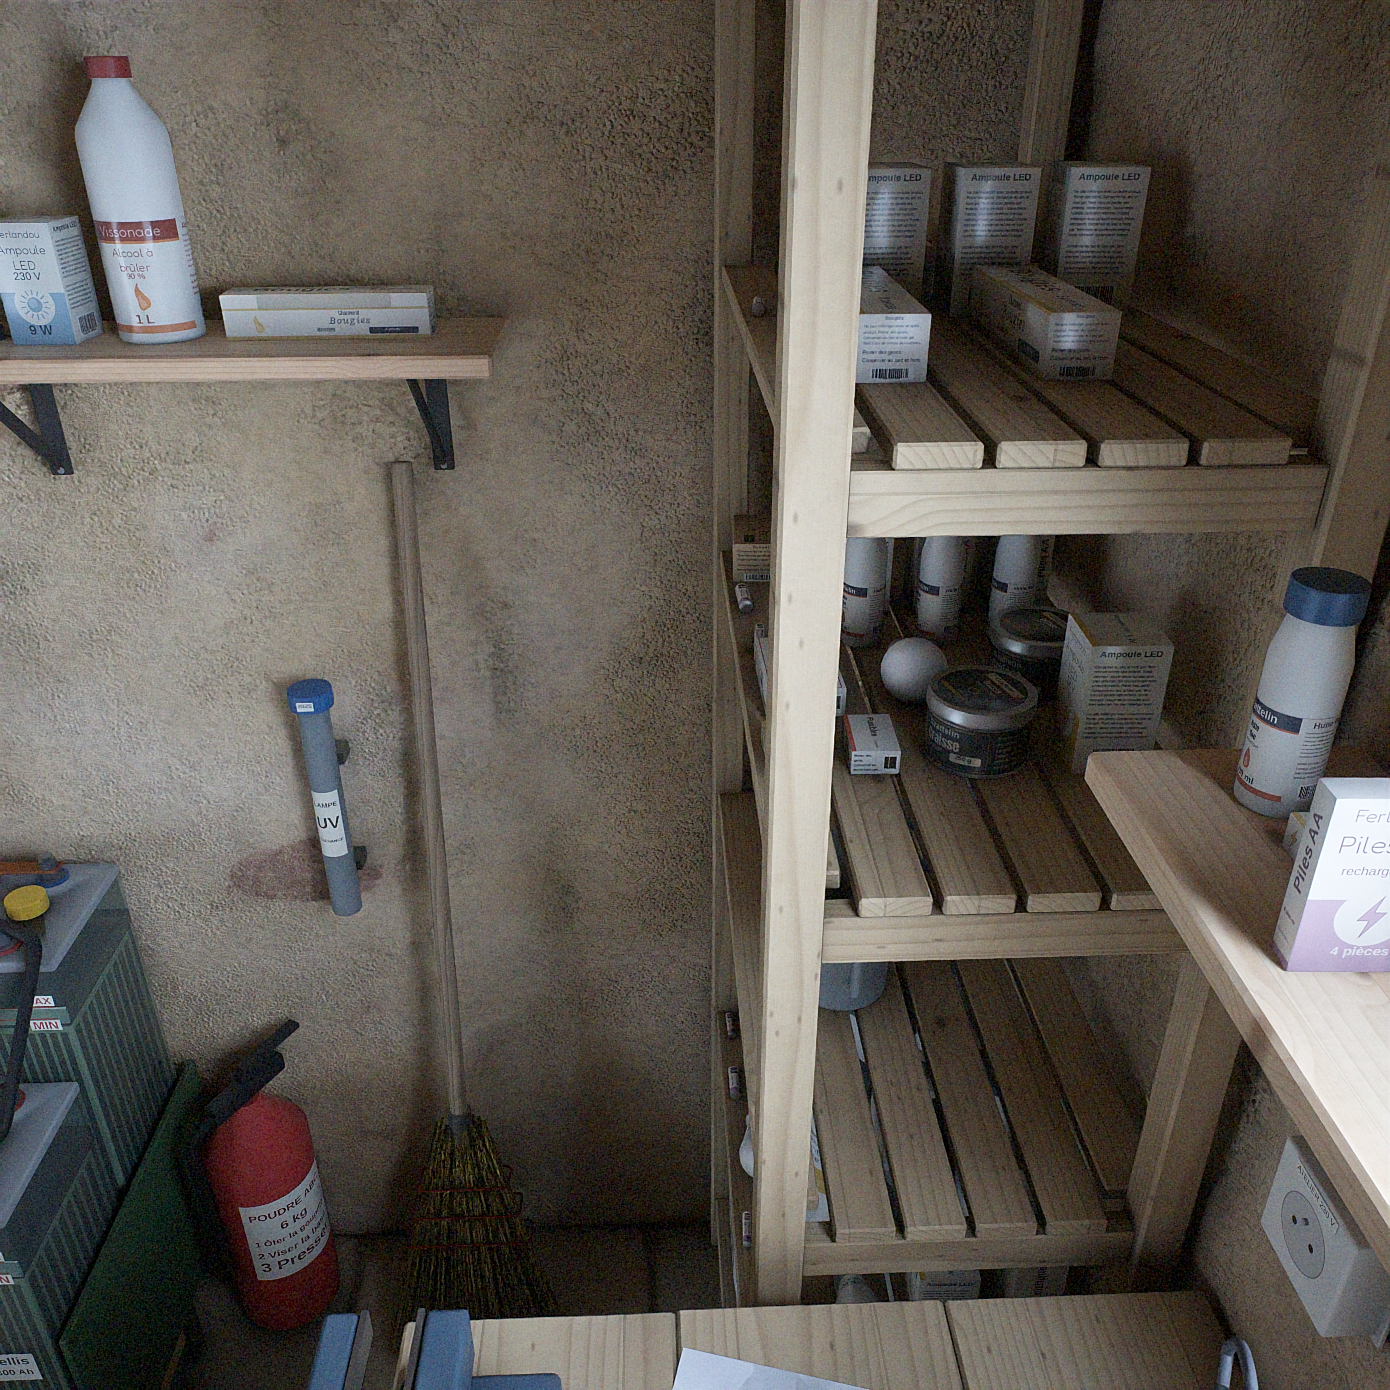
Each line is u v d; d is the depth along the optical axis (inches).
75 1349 56.15
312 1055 73.46
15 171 49.54
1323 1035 20.19
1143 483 27.05
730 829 58.91
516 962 69.82
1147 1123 38.19
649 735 63.70
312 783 60.36
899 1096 43.70
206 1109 65.15
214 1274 76.92
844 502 26.67
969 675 38.90
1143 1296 37.51
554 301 52.74
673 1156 78.75
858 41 22.38
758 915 52.97
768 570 51.80
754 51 45.96
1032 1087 44.08
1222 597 36.99
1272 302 33.97
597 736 63.50
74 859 65.73
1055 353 31.16
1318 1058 19.73
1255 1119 36.63
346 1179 78.59
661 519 57.91
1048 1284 48.43
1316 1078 19.34
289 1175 67.87
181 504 56.62
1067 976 52.60
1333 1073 19.44
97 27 47.12
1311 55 31.63
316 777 60.04
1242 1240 36.61
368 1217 79.71
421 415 50.00
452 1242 69.01
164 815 64.39
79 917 59.80
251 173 49.93
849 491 26.87
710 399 55.37
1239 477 27.08
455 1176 67.29
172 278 46.24
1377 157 29.23
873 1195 39.89
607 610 59.92
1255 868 24.37
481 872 67.31
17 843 65.28
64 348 46.51
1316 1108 18.90
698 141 50.17
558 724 62.67
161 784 63.41
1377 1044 20.01
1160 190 40.91
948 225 39.05
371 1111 75.78
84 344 47.16
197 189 50.05
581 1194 79.86
